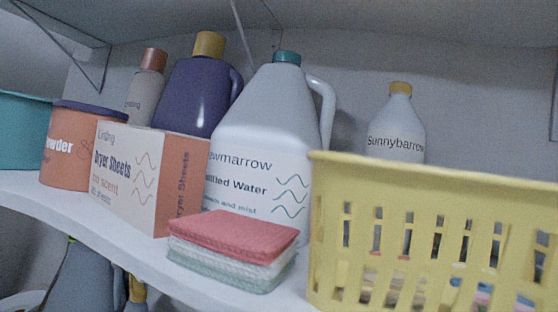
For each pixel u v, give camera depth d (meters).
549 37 0.324
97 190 0.306
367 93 0.436
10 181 0.312
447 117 0.388
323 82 0.368
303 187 0.310
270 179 0.304
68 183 0.318
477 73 0.376
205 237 0.195
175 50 0.584
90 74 0.708
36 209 0.253
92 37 0.613
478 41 0.368
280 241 0.213
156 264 0.192
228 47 0.534
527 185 0.124
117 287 0.467
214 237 0.194
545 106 0.337
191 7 0.445
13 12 0.550
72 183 0.321
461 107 0.382
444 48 0.399
